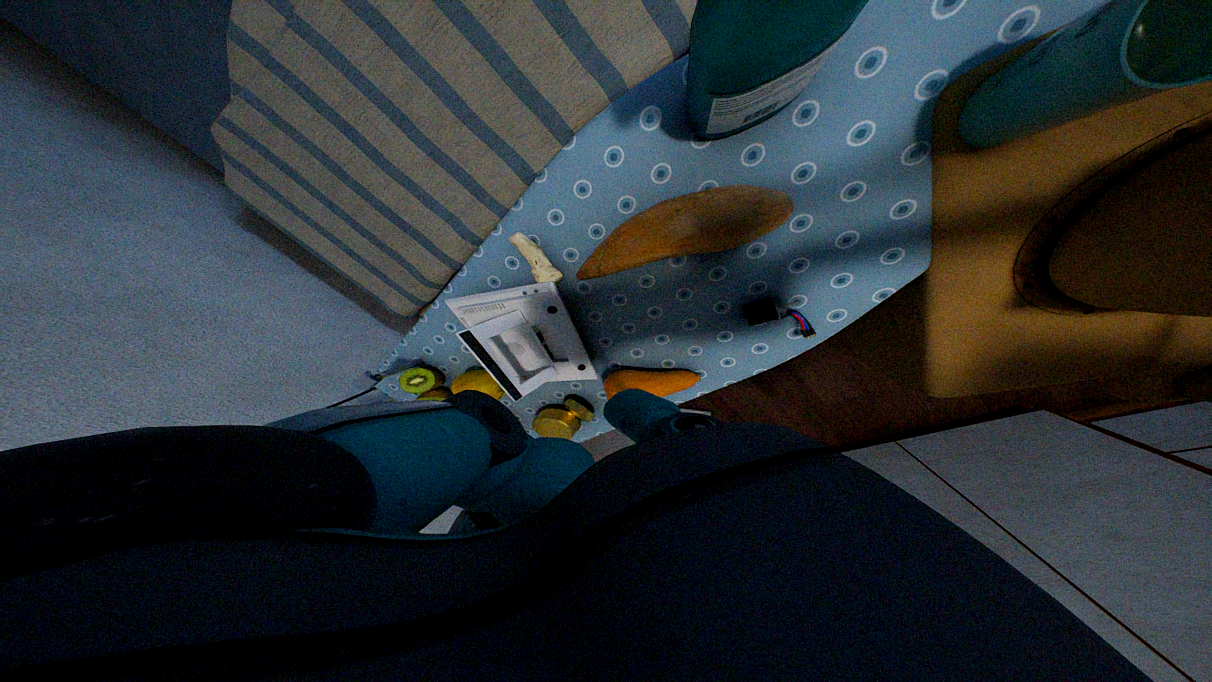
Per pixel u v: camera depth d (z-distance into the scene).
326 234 0.662
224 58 0.564
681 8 0.357
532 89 0.432
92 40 0.588
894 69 0.165
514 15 0.388
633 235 0.210
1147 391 0.235
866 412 1.249
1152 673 0.547
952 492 0.963
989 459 0.982
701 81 0.142
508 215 0.261
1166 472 0.740
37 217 0.481
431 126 0.486
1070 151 0.168
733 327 0.284
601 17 0.374
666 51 0.384
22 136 0.536
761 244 0.234
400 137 0.507
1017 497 0.861
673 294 0.275
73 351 0.418
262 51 0.489
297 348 0.626
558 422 0.373
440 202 0.565
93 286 0.474
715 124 0.176
